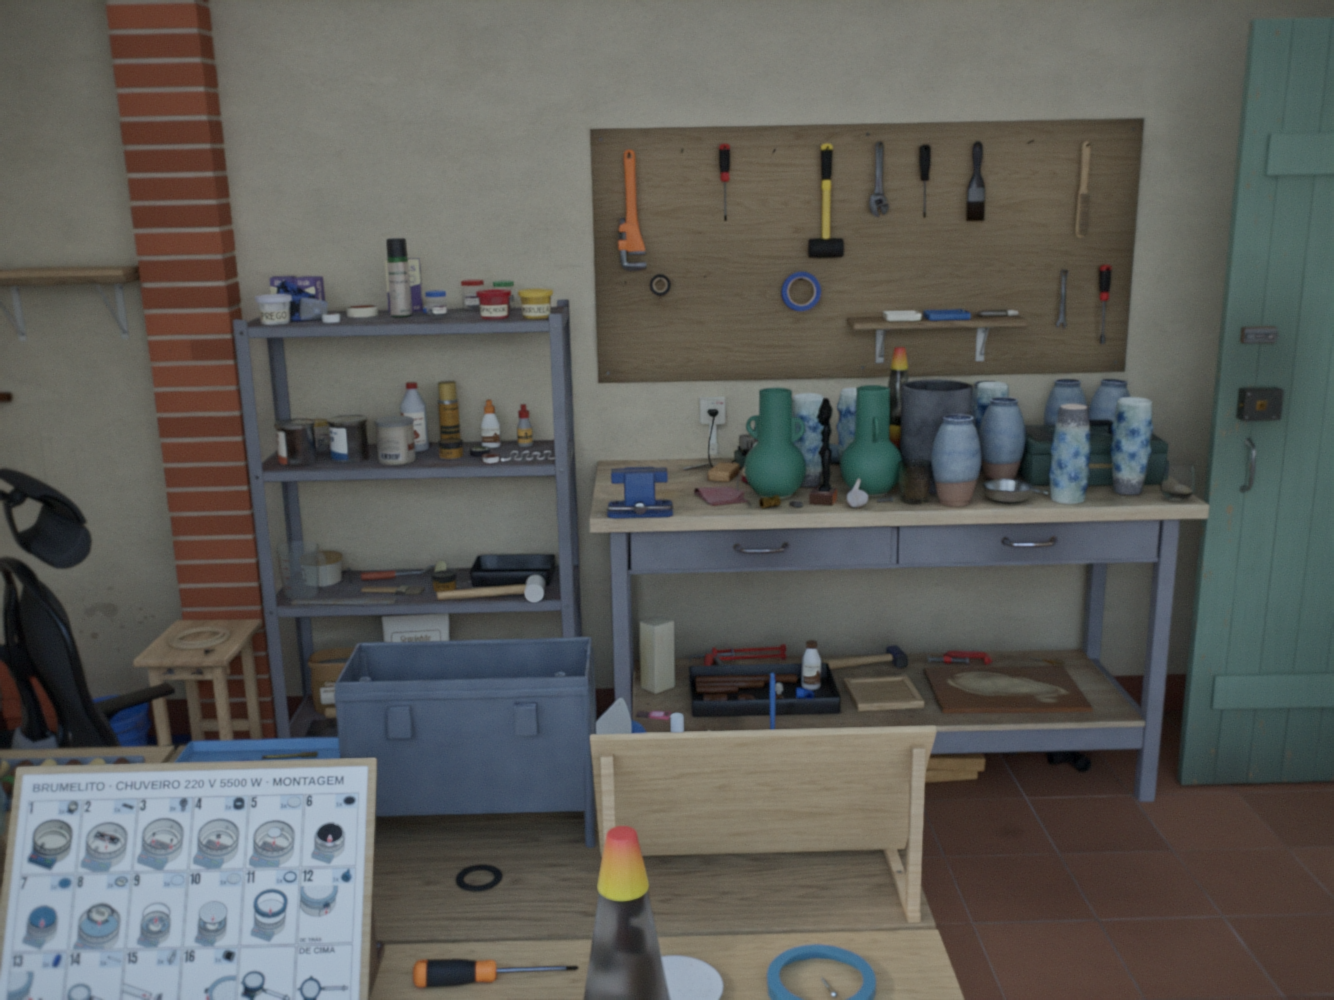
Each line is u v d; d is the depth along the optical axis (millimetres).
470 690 1848
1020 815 3580
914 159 3716
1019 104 3696
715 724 3607
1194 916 3102
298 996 1518
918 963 1634
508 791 1894
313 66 3634
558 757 1881
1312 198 3274
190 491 3832
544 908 1768
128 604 4047
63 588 4029
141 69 3513
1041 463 3542
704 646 4120
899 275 3803
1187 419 3951
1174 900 3168
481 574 3820
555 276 3801
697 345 3847
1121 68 3675
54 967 1525
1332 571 3541
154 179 3591
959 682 3818
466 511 3987
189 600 3920
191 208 3614
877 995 1574
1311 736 3673
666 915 1747
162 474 3938
